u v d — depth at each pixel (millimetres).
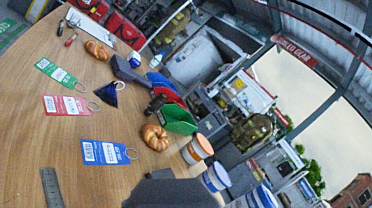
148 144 454
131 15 8201
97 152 294
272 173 2850
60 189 186
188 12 2361
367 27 1048
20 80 219
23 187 138
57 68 333
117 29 2057
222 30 5139
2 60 190
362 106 2400
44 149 202
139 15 8394
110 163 304
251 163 2712
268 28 4214
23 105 205
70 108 303
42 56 306
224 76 4513
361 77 2051
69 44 420
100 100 411
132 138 421
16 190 127
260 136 2679
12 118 174
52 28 401
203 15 6388
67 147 244
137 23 8629
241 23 4722
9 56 211
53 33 393
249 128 2833
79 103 336
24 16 1233
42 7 1278
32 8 1207
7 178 123
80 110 325
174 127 635
